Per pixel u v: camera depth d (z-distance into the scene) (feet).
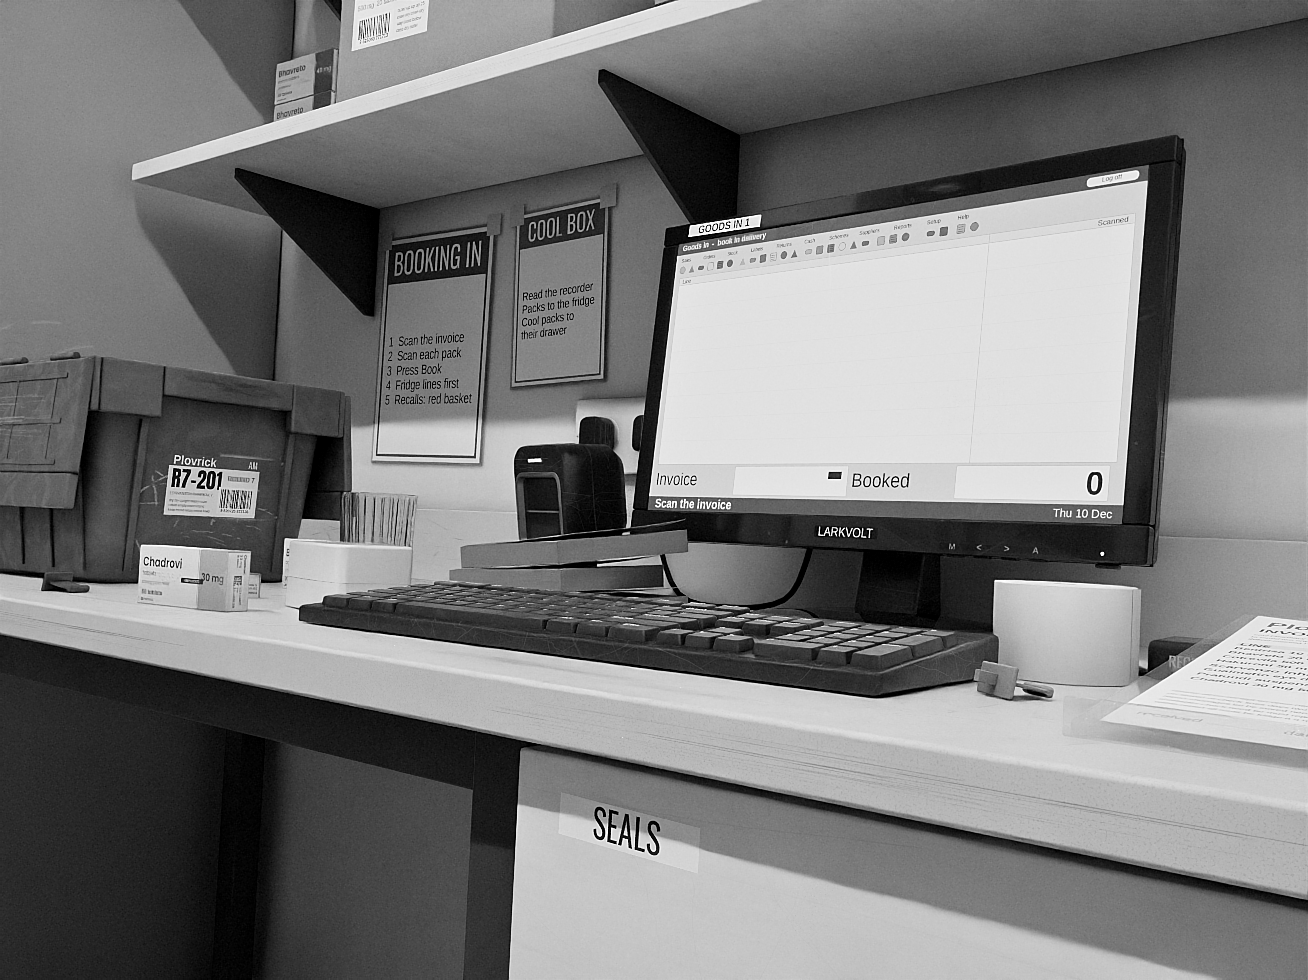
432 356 5.233
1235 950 1.333
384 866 5.259
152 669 2.888
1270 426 3.158
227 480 4.186
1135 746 1.566
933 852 1.560
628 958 1.862
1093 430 2.816
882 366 3.237
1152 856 1.339
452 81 3.958
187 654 2.585
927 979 1.556
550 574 3.107
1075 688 2.201
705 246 3.744
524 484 3.991
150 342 5.481
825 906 1.654
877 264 3.300
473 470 5.047
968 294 3.095
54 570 3.995
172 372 3.939
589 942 1.913
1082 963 1.435
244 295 5.841
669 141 3.964
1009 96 3.660
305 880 5.602
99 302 5.299
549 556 3.107
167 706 2.838
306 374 5.817
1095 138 3.488
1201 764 1.454
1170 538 3.233
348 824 5.429
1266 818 1.270
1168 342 2.761
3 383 4.017
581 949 1.923
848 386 3.301
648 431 3.775
